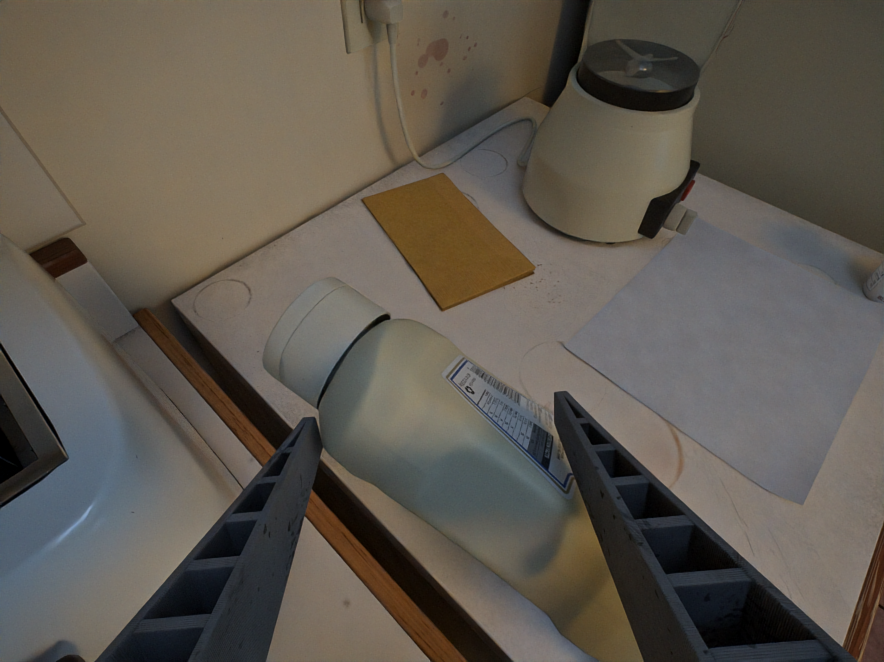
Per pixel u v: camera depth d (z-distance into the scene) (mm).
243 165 454
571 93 458
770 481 367
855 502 361
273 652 291
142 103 360
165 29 344
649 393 413
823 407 409
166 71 360
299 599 308
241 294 473
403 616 304
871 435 395
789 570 331
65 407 179
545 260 514
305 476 131
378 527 370
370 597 310
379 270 498
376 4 433
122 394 192
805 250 534
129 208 398
